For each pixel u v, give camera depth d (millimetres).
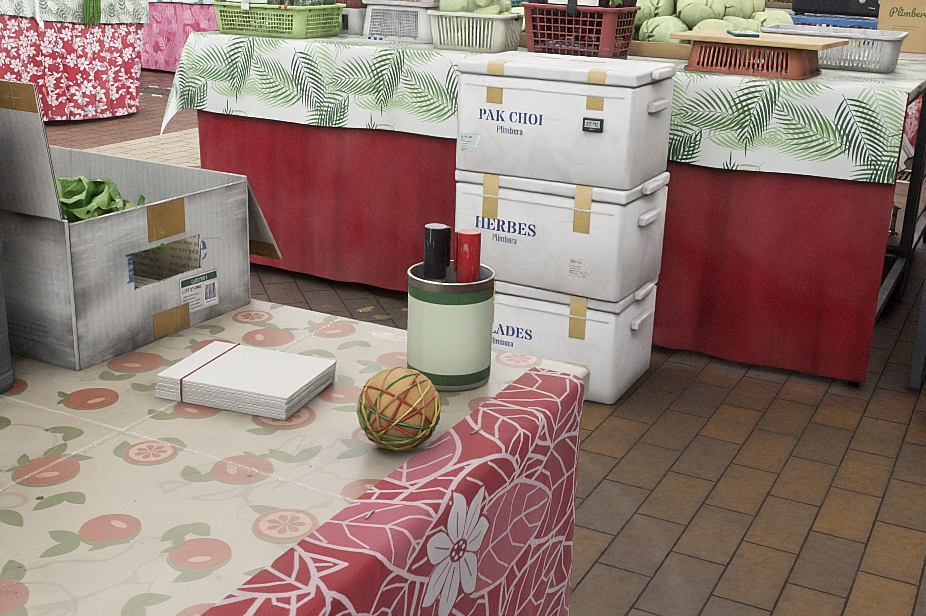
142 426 863
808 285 3284
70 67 7230
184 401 910
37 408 889
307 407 909
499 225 3143
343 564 679
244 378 912
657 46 3710
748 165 3260
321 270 4094
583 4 3431
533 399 936
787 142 3197
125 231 986
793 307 3324
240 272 1137
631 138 2912
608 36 3439
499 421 891
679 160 3353
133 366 982
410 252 3902
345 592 663
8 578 655
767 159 3233
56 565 670
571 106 2954
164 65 10185
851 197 3169
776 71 3424
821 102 3129
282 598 642
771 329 3370
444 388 947
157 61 10211
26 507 736
